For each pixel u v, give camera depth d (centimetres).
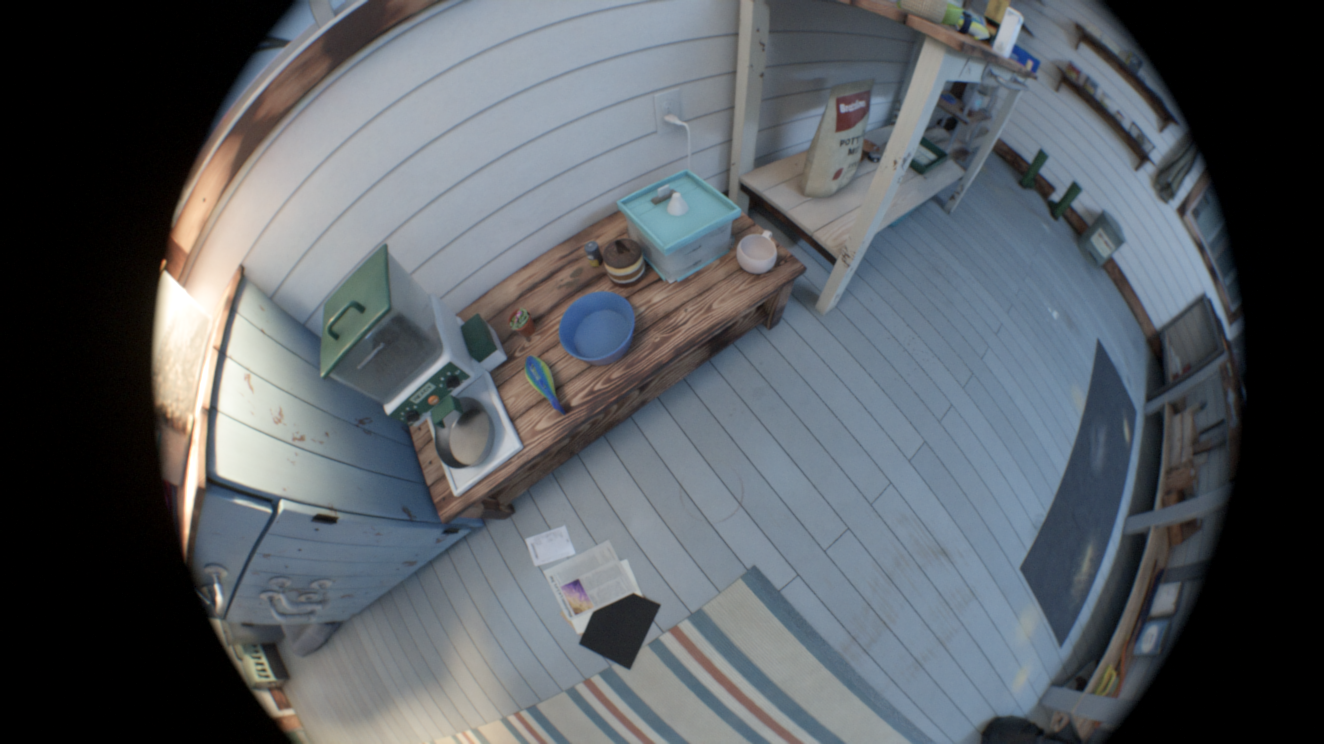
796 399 93.1
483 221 62.1
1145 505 62.8
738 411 92.0
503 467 59.5
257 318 24.7
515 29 33.4
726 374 96.1
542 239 77.7
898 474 84.0
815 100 91.6
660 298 73.9
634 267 70.2
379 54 20.2
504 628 67.4
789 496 83.0
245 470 15.3
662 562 76.9
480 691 57.5
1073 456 80.3
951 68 33.0
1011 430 87.1
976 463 83.7
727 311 72.5
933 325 102.8
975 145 159.9
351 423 47.2
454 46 29.0
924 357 98.0
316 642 43.8
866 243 75.5
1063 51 57.9
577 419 63.5
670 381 88.1
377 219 42.5
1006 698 47.2
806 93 86.8
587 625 69.3
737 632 69.1
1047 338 101.8
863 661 63.7
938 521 77.9
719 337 92.9
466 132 44.2
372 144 31.6
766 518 81.0
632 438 89.3
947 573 71.5
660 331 70.7
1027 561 68.2
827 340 100.2
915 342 100.1
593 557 76.9
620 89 57.2
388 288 36.5
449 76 33.1
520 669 62.6
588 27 40.8
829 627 68.8
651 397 86.5
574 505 82.2
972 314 105.1
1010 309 106.9
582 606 71.3
